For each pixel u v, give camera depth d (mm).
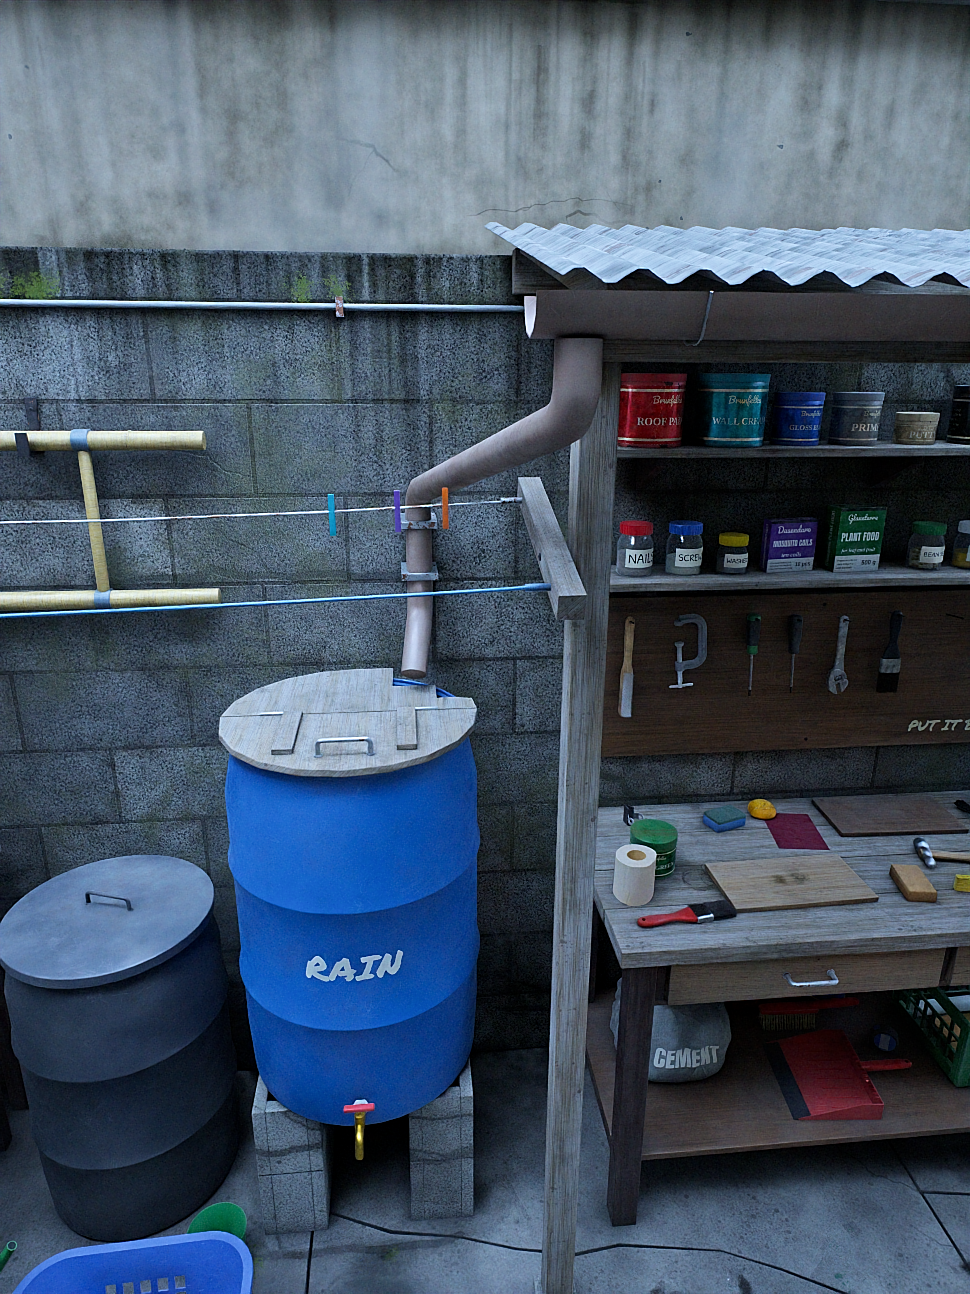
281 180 1881
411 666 1889
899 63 1931
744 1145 1985
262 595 2024
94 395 1846
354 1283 1893
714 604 2126
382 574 2036
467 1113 1939
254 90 1822
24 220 1857
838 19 1890
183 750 2130
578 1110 1646
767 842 2132
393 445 1943
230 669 2074
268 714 1789
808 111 1943
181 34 1778
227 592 2013
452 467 1487
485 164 1912
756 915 1848
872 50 1917
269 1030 1816
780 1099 2110
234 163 1862
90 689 2055
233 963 2345
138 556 1965
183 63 1794
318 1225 2003
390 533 2007
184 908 1946
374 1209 2059
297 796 1596
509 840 2308
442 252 1961
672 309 960
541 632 2125
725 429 1839
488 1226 2019
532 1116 2315
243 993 2380
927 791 2393
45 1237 1991
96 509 1878
